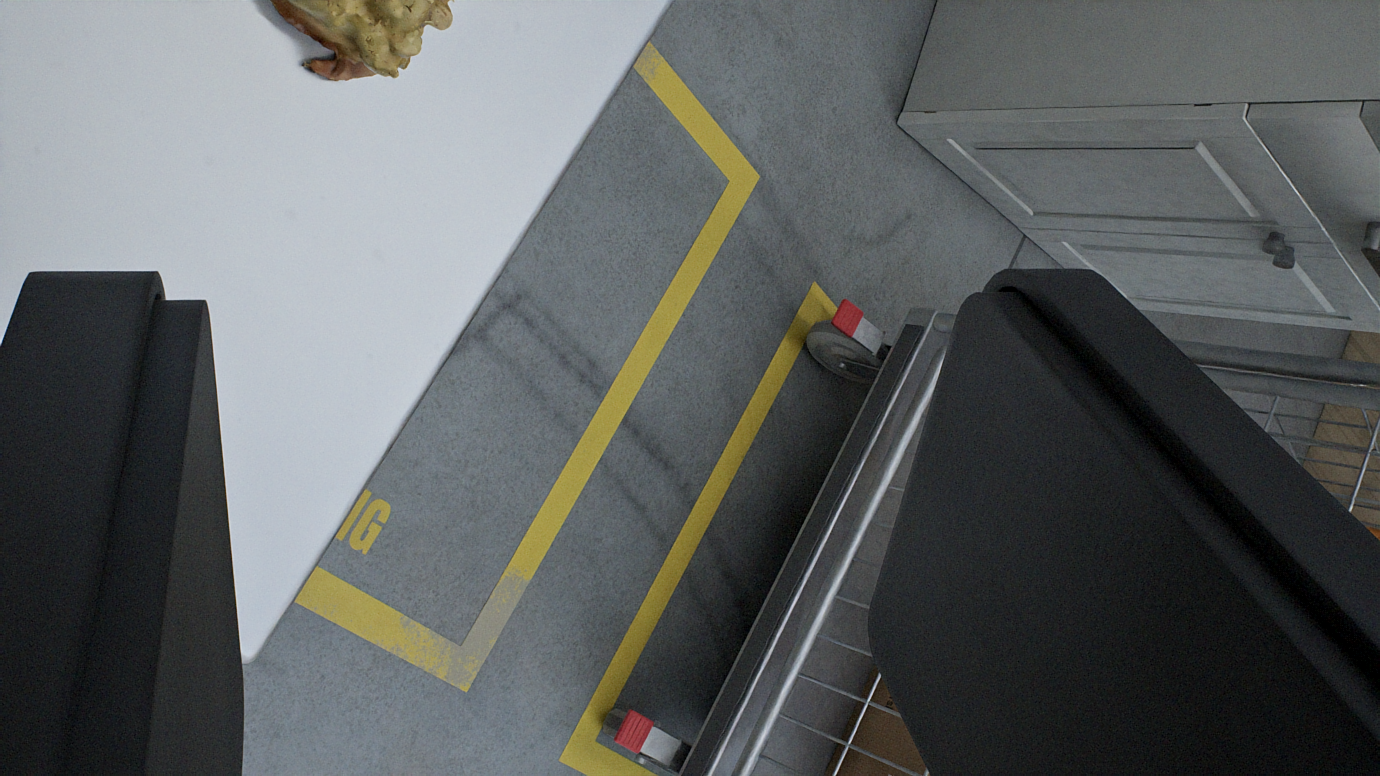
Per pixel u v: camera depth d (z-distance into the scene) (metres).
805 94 1.626
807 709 1.471
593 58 0.277
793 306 1.665
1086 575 0.059
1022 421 0.065
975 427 0.069
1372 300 1.847
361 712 1.264
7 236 0.197
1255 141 1.465
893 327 1.834
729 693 1.400
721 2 1.495
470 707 1.363
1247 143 1.477
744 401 1.620
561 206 1.362
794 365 1.683
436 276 0.255
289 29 0.226
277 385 0.233
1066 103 1.589
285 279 0.231
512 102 0.263
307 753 1.226
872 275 1.781
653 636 1.555
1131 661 0.056
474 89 0.255
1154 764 0.055
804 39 1.611
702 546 1.598
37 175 0.199
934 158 1.852
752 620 1.690
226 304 0.224
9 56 0.194
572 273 1.386
